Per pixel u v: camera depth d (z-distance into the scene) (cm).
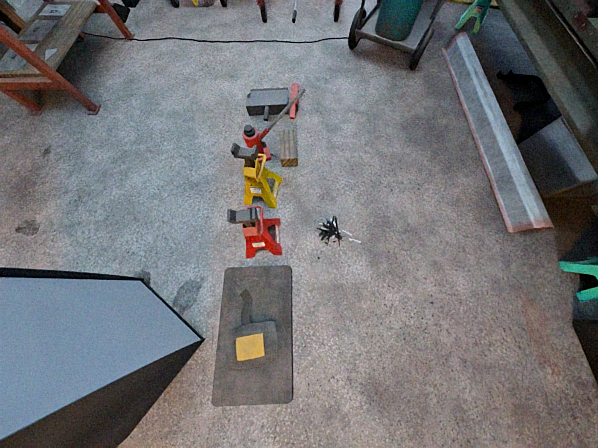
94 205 94.6
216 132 109.3
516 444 64.4
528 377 70.5
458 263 84.2
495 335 75.0
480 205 93.3
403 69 125.8
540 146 94.0
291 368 69.2
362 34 115.4
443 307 78.4
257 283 78.9
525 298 79.4
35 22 112.0
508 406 67.7
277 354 68.6
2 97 119.6
